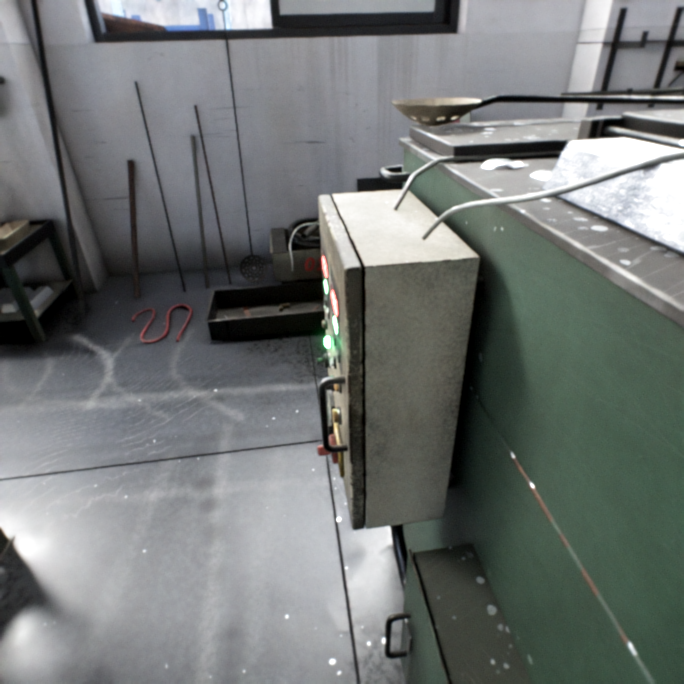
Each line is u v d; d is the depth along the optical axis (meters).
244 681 1.041
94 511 1.451
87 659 1.089
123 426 1.789
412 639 0.676
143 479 1.557
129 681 1.048
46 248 2.675
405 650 0.728
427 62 2.668
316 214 3.050
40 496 1.507
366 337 0.510
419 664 0.642
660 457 0.287
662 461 0.286
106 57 2.437
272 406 1.869
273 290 2.605
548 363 0.406
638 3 2.444
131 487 1.529
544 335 0.408
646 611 0.314
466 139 0.643
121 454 1.660
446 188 0.616
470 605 0.578
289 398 1.910
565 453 0.393
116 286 2.928
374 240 0.529
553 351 0.396
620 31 2.498
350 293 0.477
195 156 2.699
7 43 2.155
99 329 2.455
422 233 0.545
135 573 1.270
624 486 0.323
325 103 2.705
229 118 2.674
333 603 1.185
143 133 2.651
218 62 2.521
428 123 0.740
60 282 2.697
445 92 2.767
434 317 0.509
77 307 2.687
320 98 2.687
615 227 0.366
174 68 2.506
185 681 1.045
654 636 0.308
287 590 1.218
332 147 2.841
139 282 2.972
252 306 2.629
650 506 0.300
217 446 1.682
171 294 2.804
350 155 2.881
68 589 1.236
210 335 2.311
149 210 2.882
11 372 2.129
